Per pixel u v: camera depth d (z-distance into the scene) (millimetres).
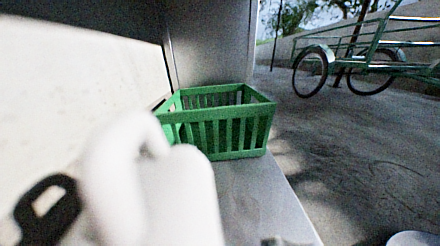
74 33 192
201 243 64
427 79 594
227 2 463
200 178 103
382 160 504
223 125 583
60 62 173
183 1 464
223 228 234
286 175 505
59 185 167
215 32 518
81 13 203
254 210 258
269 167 356
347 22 2148
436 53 1103
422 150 514
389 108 965
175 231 65
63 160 175
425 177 397
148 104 432
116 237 54
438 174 397
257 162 377
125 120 70
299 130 792
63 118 177
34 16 138
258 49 7382
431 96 1154
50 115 160
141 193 87
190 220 73
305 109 1080
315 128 795
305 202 401
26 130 133
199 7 474
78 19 198
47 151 155
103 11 250
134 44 360
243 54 560
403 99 1127
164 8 476
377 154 538
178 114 295
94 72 232
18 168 124
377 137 647
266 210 255
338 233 314
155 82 487
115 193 53
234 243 212
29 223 128
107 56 264
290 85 1961
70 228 175
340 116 911
